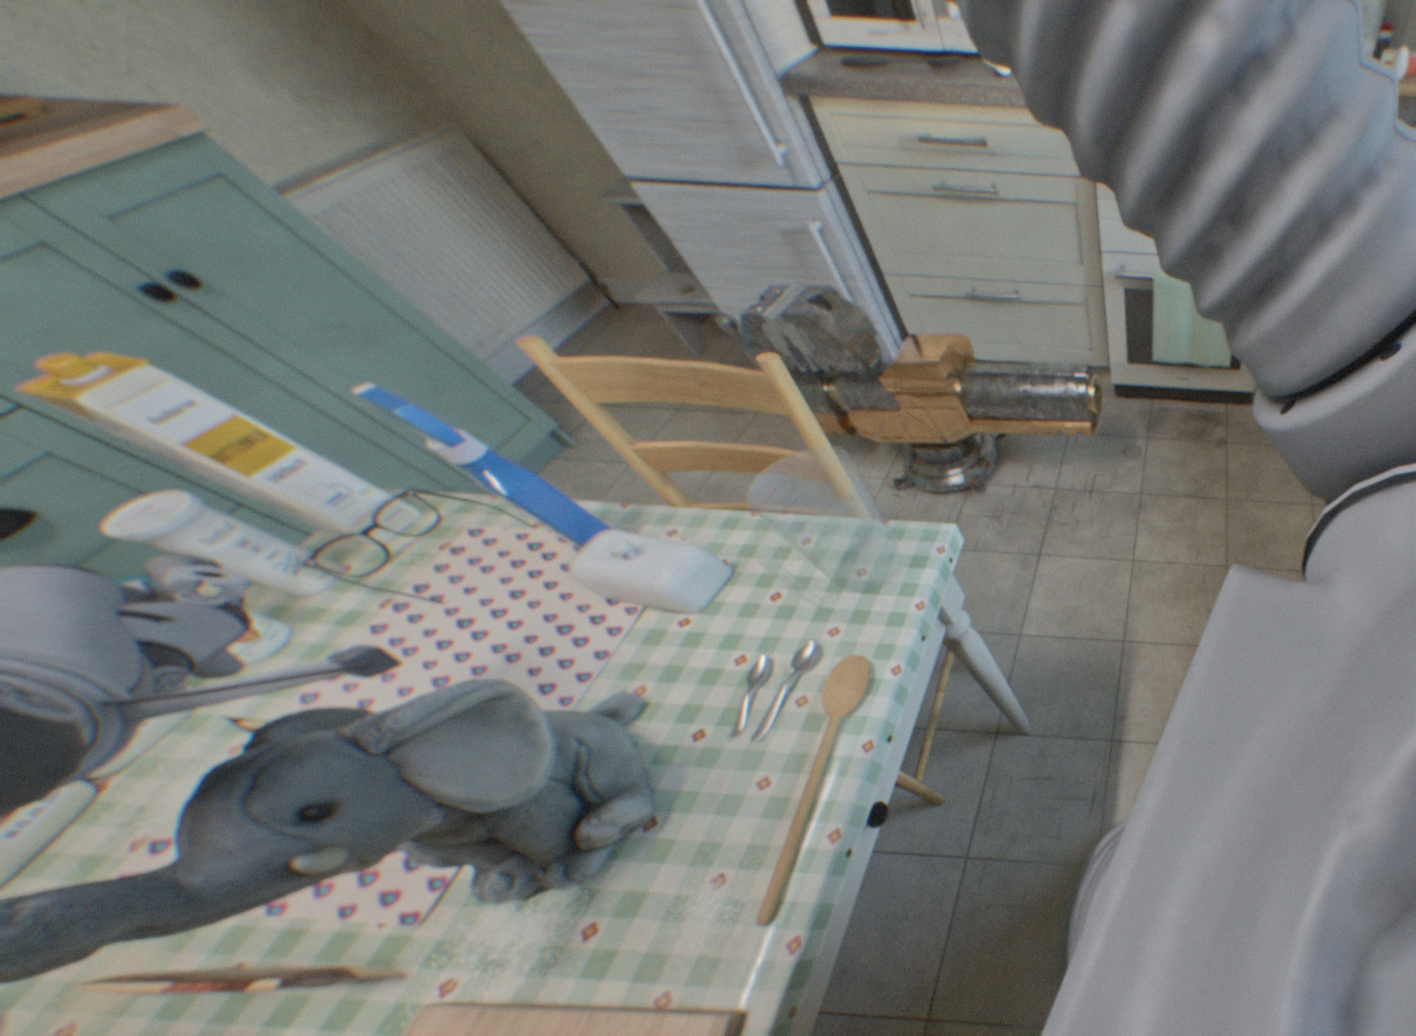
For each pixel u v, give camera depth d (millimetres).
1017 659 1470
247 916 459
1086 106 168
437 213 1750
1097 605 1574
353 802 339
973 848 1208
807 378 1579
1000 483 1835
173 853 480
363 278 1352
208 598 361
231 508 1184
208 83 1392
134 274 1059
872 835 649
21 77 1172
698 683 587
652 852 495
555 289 2085
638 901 474
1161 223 196
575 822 461
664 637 617
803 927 467
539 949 453
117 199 1038
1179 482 1862
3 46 1152
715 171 1435
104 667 288
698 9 1135
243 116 1445
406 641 600
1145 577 1634
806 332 1404
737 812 516
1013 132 1386
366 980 423
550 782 443
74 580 318
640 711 568
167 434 526
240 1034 417
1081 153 183
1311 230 180
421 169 1704
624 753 500
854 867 612
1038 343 1900
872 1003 1051
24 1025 417
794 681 592
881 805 611
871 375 1559
